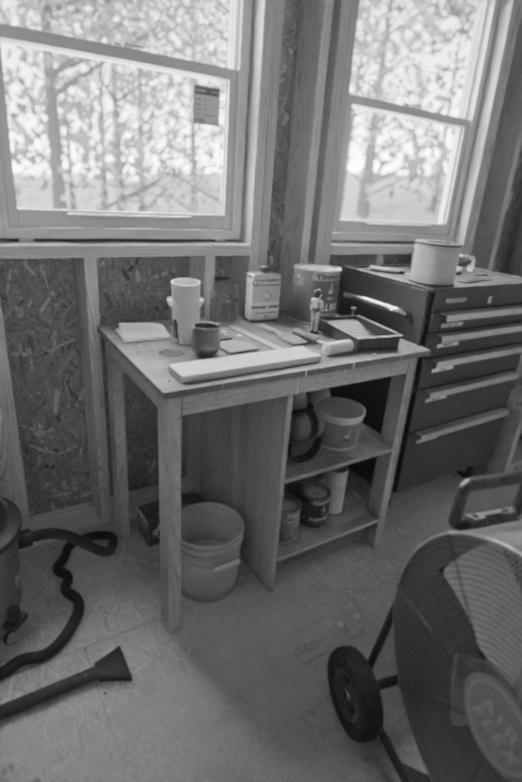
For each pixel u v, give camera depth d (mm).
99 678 1287
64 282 1610
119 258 1676
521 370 2281
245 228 1778
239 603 1576
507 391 2133
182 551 1504
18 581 1379
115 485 1751
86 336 1607
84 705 1233
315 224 1905
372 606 1602
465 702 897
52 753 1122
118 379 1581
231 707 1257
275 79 1595
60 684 1243
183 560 1519
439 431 1899
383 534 1947
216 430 1790
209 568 1476
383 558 1818
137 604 1543
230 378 1218
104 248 1504
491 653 951
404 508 2119
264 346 1479
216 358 1291
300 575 1710
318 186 1857
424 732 1078
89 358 1616
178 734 1183
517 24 2057
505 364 2045
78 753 1127
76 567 1669
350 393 2070
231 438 1694
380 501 1789
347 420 1591
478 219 2552
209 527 1706
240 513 1720
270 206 1754
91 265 1502
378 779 1119
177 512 1294
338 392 2136
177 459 1232
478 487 920
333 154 1812
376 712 1107
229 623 1499
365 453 1648
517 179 2632
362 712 1111
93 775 1086
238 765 1128
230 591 1602
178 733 1185
